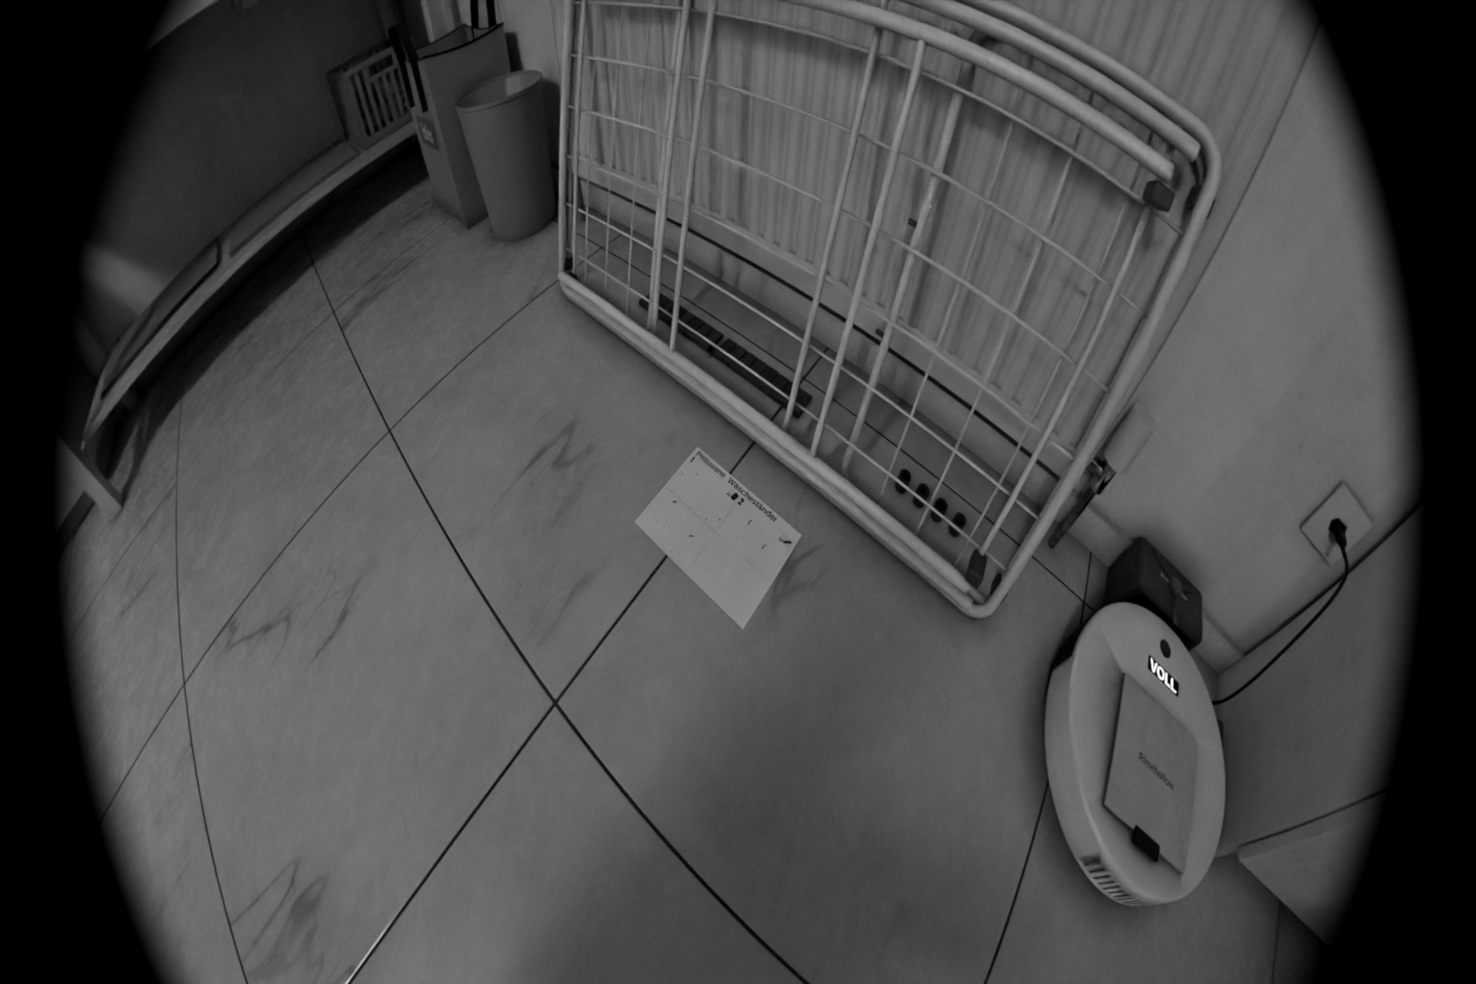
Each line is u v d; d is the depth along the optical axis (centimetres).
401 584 57.6
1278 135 22.3
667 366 75.8
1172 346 42.7
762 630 58.0
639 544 63.2
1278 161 23.5
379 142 106.1
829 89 50.3
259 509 61.5
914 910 42.0
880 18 35.4
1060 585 62.2
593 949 39.1
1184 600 49.7
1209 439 43.2
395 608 55.7
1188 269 31.6
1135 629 49.4
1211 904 36.3
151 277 73.5
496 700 51.3
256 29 75.3
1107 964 36.0
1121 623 49.9
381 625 54.2
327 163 100.6
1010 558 64.4
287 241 118.4
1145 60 25.6
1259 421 36.4
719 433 73.5
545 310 88.5
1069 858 43.1
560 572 60.5
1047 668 55.7
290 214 86.8
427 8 89.2
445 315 88.4
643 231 102.6
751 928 41.4
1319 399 28.5
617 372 79.7
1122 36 26.0
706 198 73.6
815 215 62.6
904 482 67.3
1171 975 33.2
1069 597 61.2
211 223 88.8
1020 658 56.5
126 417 73.8
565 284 89.6
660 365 79.5
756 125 59.6
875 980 38.5
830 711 53.2
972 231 48.4
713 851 45.1
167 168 66.7
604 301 78.1
